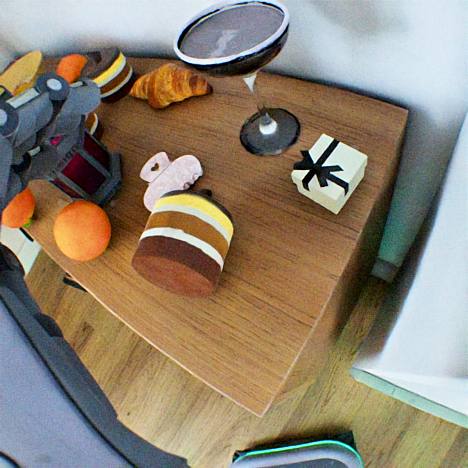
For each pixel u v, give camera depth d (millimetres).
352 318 1042
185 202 307
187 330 348
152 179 410
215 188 408
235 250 368
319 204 360
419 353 142
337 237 340
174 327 354
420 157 470
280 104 432
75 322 1349
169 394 1112
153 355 1189
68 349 84
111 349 1248
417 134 429
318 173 327
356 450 800
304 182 334
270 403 296
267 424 981
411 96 373
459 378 73
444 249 205
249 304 341
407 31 287
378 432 864
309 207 363
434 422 813
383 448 835
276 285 340
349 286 458
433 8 238
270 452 779
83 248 362
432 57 297
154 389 1134
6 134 60
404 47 310
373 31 316
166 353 345
